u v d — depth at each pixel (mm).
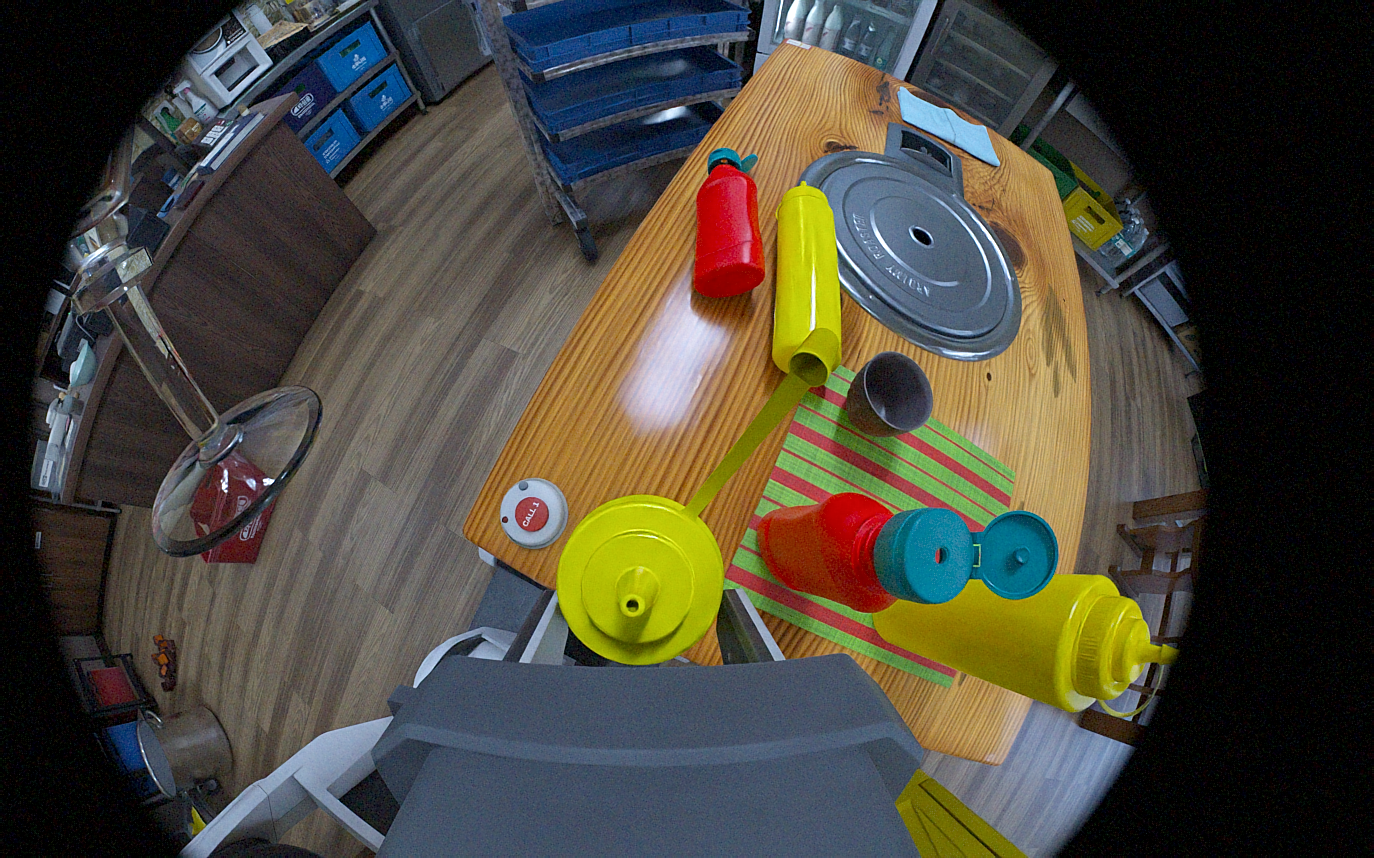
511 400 1168
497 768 51
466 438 1156
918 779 747
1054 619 118
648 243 414
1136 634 75
